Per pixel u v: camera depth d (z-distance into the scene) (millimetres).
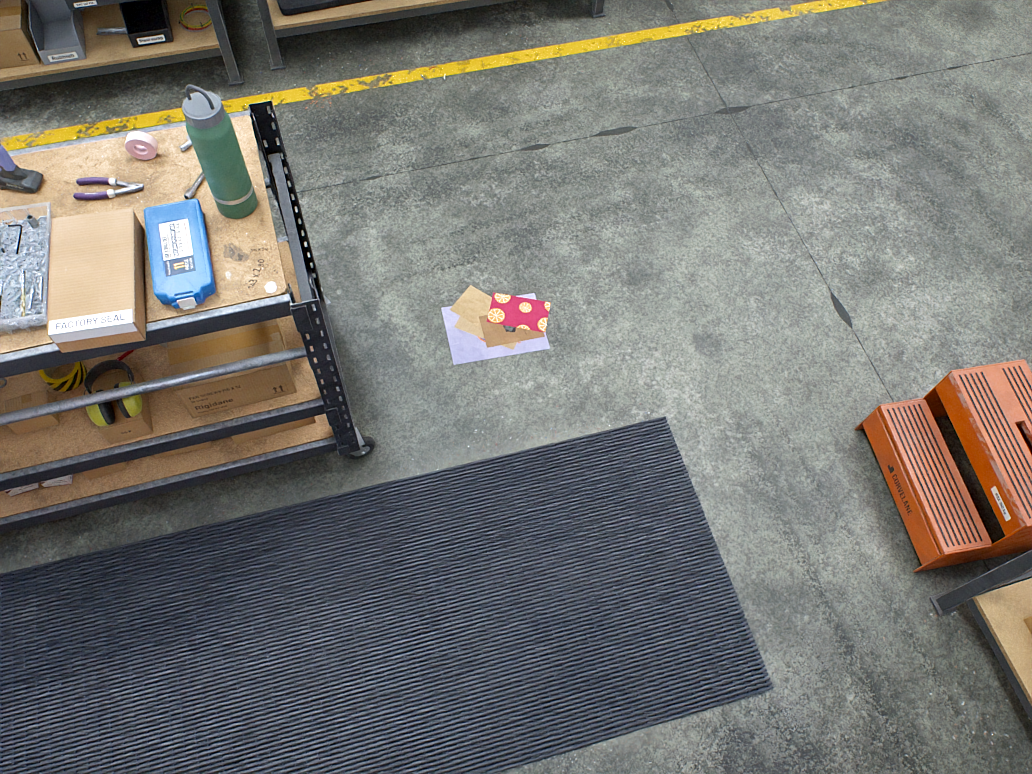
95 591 2449
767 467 2753
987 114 3587
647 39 3698
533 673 2400
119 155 2007
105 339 1736
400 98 3452
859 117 3538
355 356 2869
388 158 3296
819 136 3474
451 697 2358
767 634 2497
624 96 3524
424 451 2717
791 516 2677
